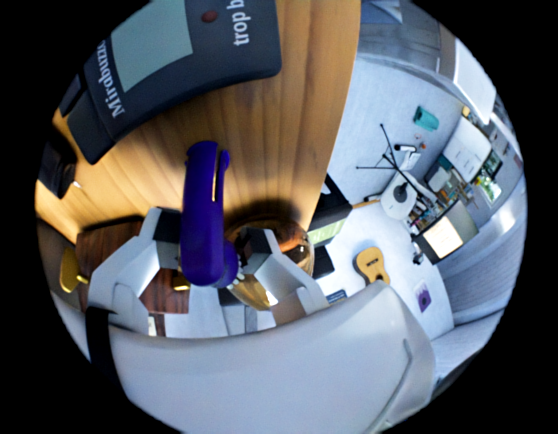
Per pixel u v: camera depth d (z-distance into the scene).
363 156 1.164
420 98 0.674
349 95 0.675
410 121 0.900
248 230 0.064
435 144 1.283
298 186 0.105
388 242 1.562
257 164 0.079
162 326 0.087
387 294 0.061
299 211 0.133
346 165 1.205
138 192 0.062
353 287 1.265
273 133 0.067
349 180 1.402
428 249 0.724
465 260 1.287
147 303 0.058
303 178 0.099
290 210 0.127
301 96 0.054
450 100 0.607
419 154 1.338
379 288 0.063
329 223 0.827
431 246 0.698
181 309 0.101
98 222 0.057
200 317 0.699
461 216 0.456
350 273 1.357
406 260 1.396
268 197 0.105
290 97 0.053
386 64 0.262
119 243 0.057
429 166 1.777
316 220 0.747
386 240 1.580
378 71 0.524
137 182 0.057
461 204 0.444
